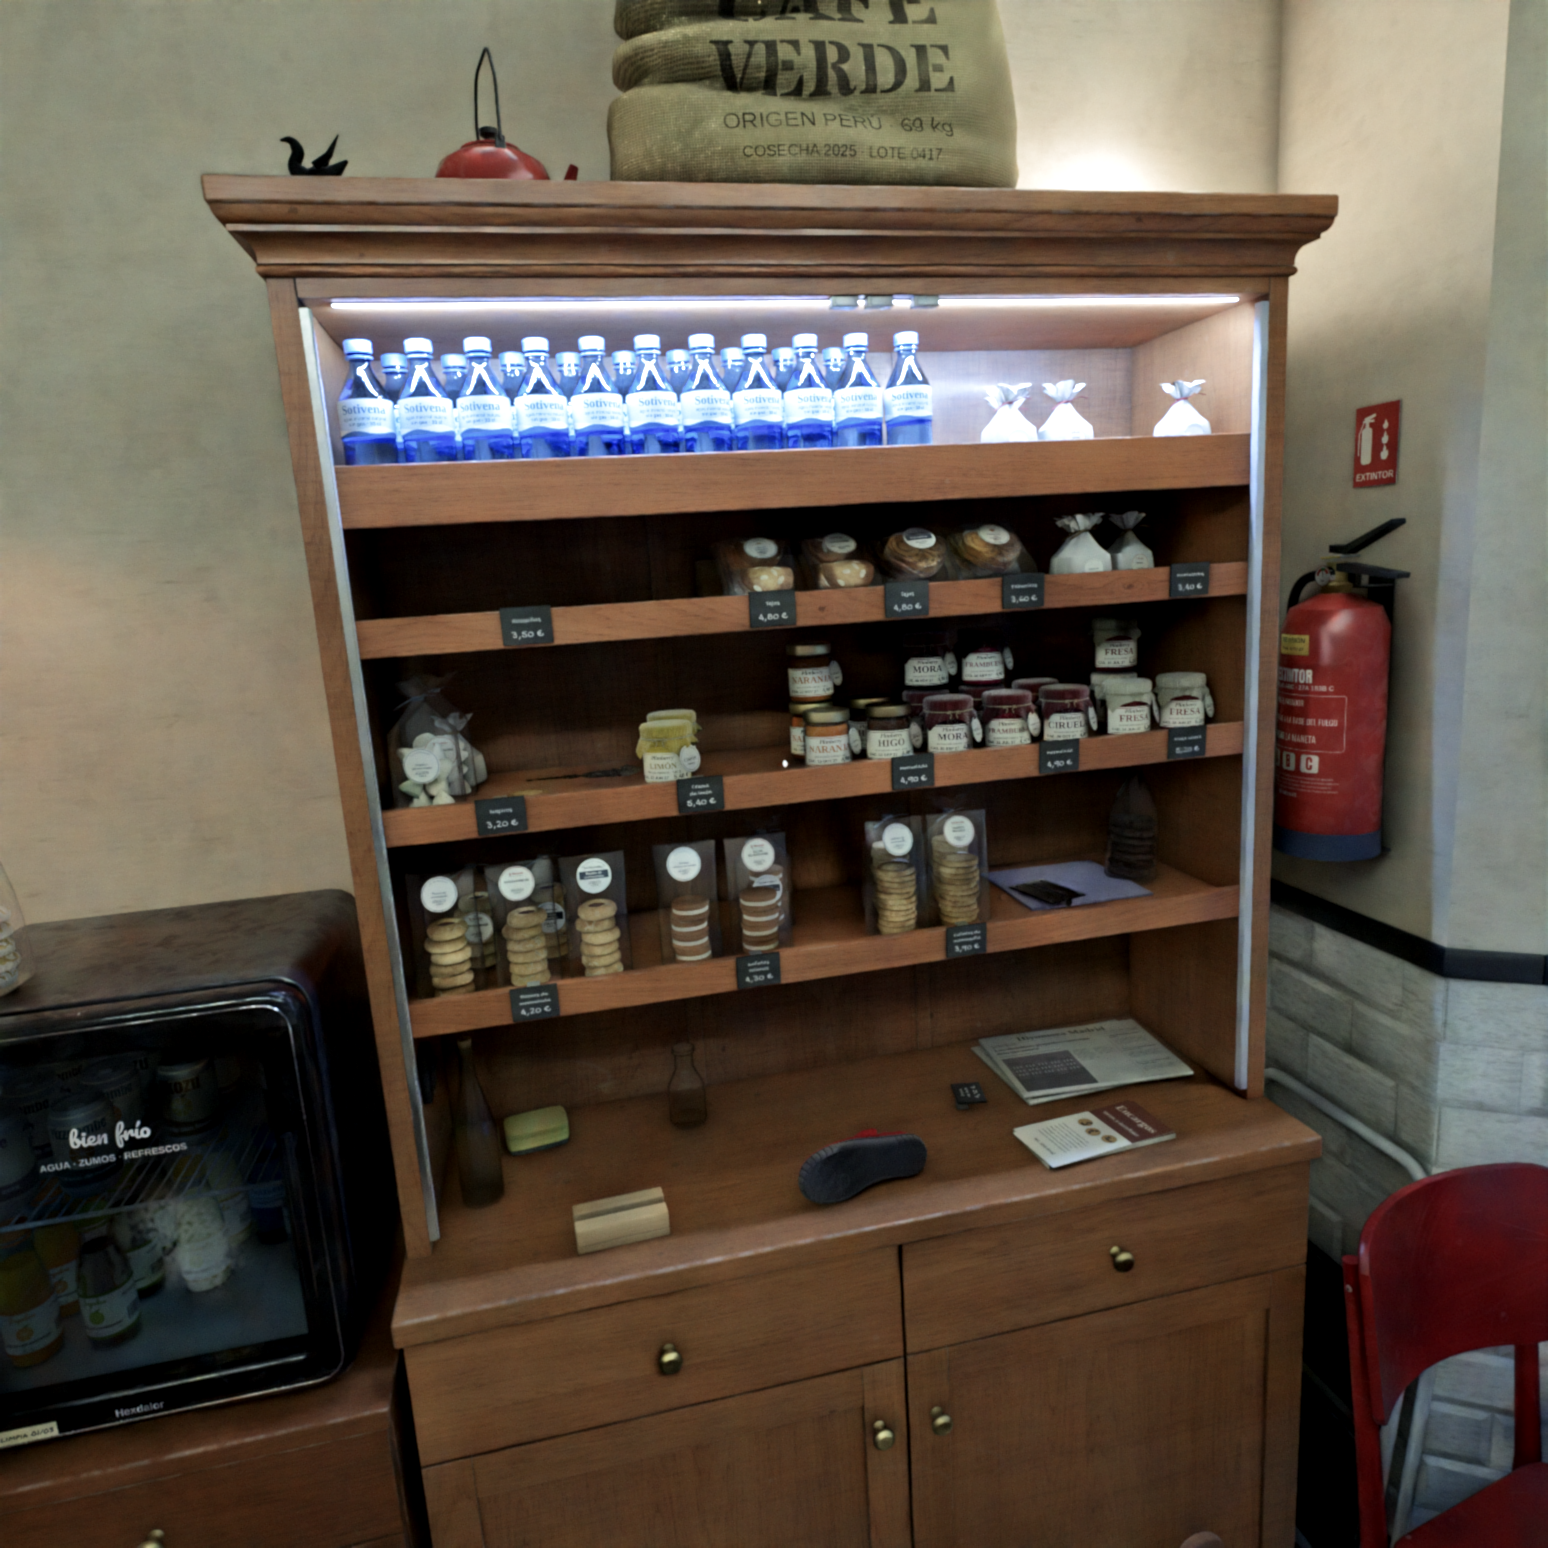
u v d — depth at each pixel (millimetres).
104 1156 1125
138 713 1464
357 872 1229
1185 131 1657
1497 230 1340
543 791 1368
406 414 1203
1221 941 1605
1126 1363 1495
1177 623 1633
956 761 1394
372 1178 1402
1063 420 1399
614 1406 1311
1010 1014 1845
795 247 1210
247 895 1539
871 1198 1396
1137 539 1564
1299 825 1588
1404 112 1456
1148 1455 1534
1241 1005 1553
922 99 1202
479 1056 1641
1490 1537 1401
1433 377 1453
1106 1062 1697
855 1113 1615
